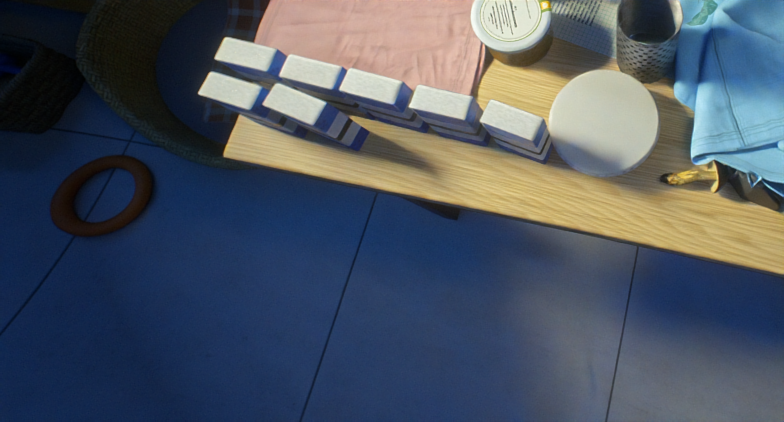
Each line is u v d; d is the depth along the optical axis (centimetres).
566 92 65.2
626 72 68.2
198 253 139.2
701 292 134.0
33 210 143.6
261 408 128.7
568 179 66.1
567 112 64.4
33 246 141.0
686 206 64.9
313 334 133.1
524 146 60.5
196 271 138.0
